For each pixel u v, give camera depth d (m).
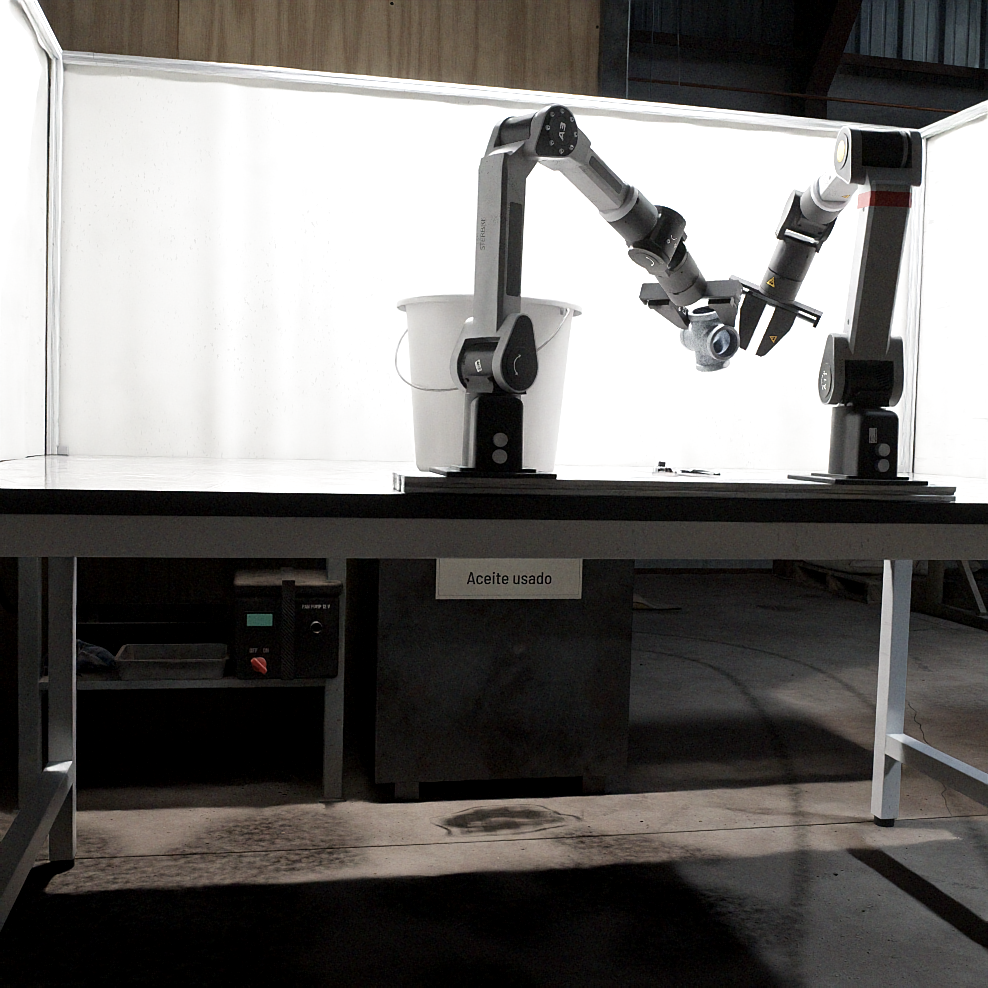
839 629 5.360
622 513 1.325
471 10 3.249
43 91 2.161
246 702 3.246
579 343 2.474
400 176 2.369
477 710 2.745
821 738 3.410
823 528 1.392
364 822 2.584
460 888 2.228
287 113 2.312
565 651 2.781
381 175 2.361
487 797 2.785
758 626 5.386
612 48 3.339
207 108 2.277
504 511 1.295
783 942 2.023
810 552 1.390
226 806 2.662
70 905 2.088
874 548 1.408
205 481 1.417
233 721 3.242
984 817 2.722
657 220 1.498
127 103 2.246
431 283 2.393
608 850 2.453
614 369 2.491
